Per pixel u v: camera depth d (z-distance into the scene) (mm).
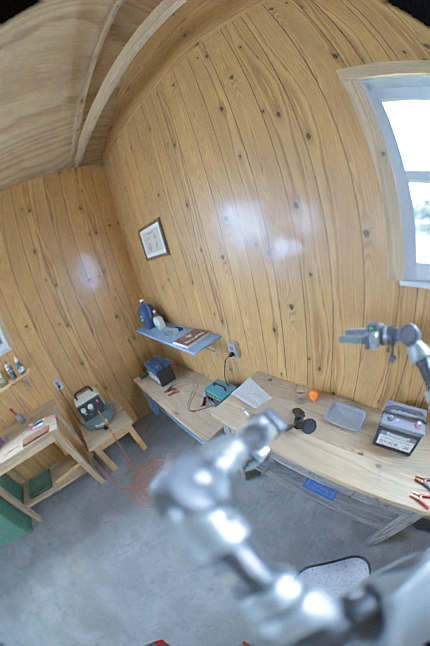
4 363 1345
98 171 1584
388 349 689
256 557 171
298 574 575
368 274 641
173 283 1660
